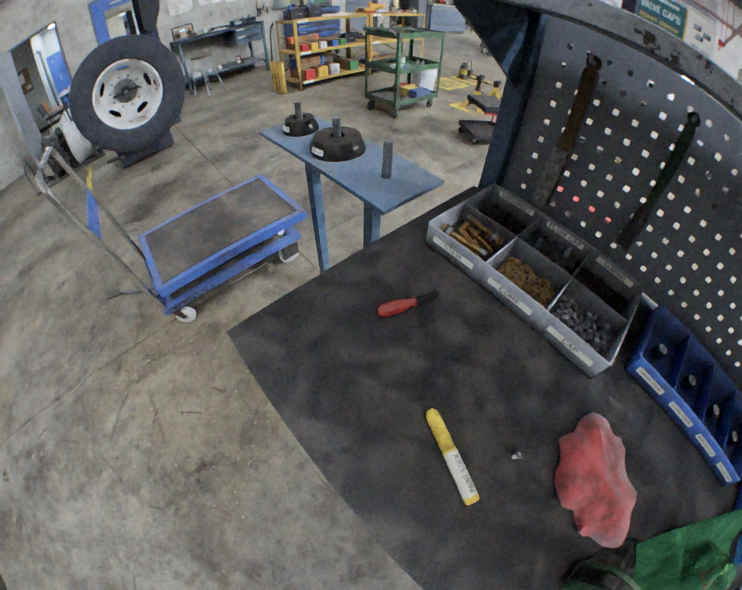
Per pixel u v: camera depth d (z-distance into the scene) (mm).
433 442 345
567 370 391
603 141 410
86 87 1544
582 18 167
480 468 322
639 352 358
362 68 3967
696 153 276
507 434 344
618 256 492
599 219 493
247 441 1127
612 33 155
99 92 1766
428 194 2083
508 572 245
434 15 7522
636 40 141
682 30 115
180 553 840
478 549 266
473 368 401
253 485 1024
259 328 444
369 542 906
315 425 360
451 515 292
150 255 1346
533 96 467
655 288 448
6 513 719
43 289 1629
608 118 379
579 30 322
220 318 1482
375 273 505
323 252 1359
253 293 1574
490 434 346
